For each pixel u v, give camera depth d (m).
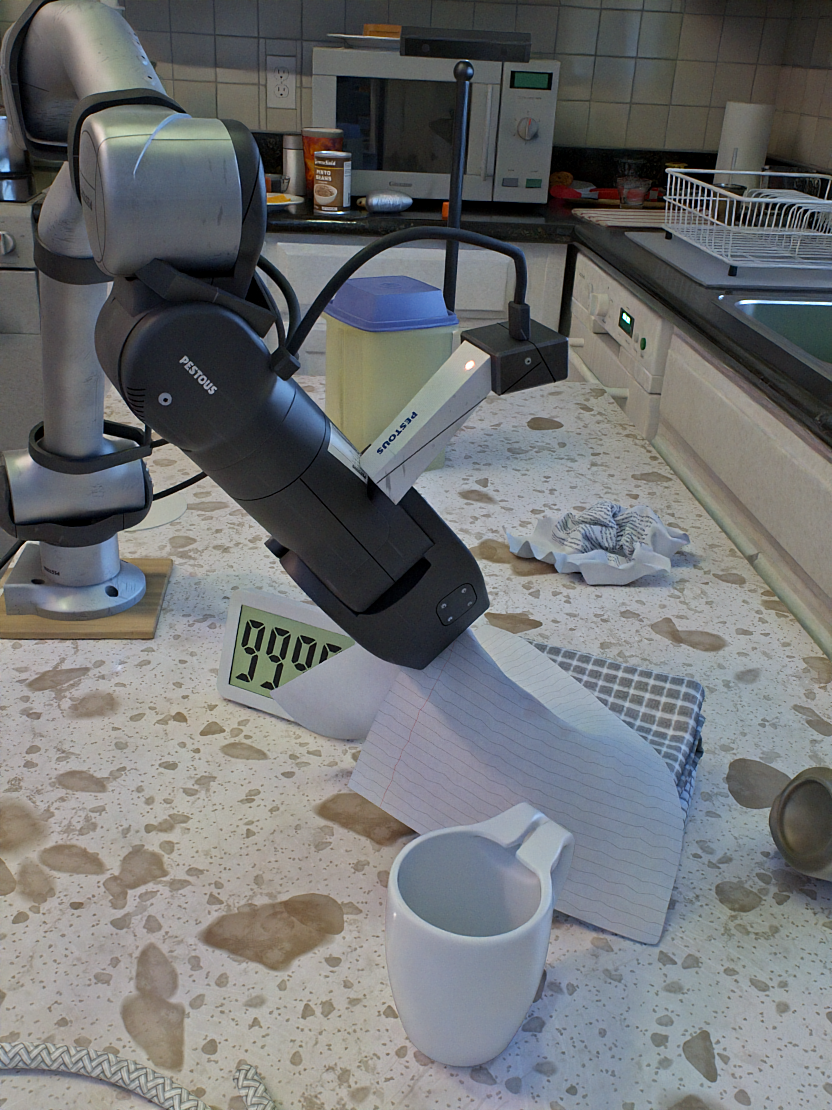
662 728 0.713
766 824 0.721
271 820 0.699
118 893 0.634
